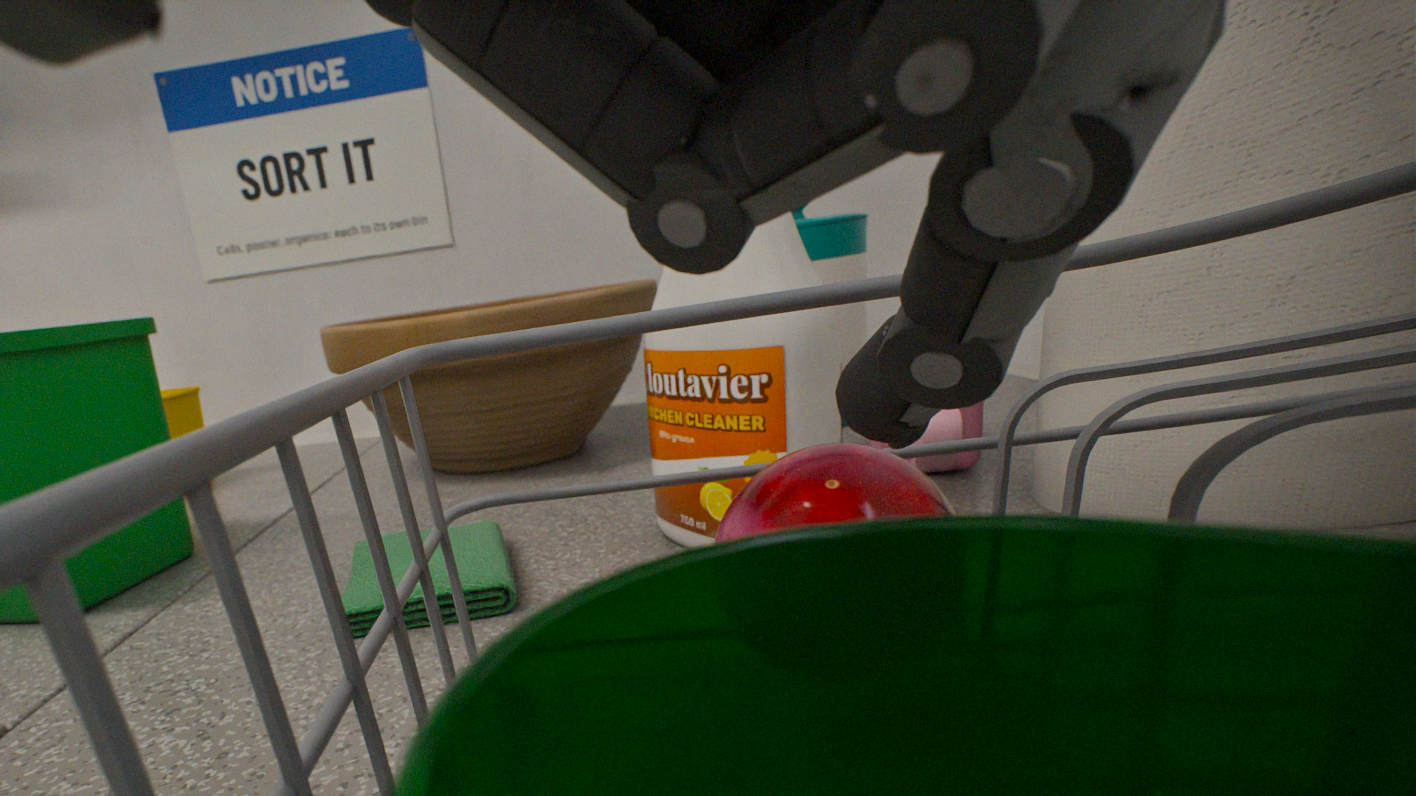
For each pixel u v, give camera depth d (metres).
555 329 0.235
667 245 0.111
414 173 0.820
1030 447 0.486
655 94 0.099
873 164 0.090
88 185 0.853
